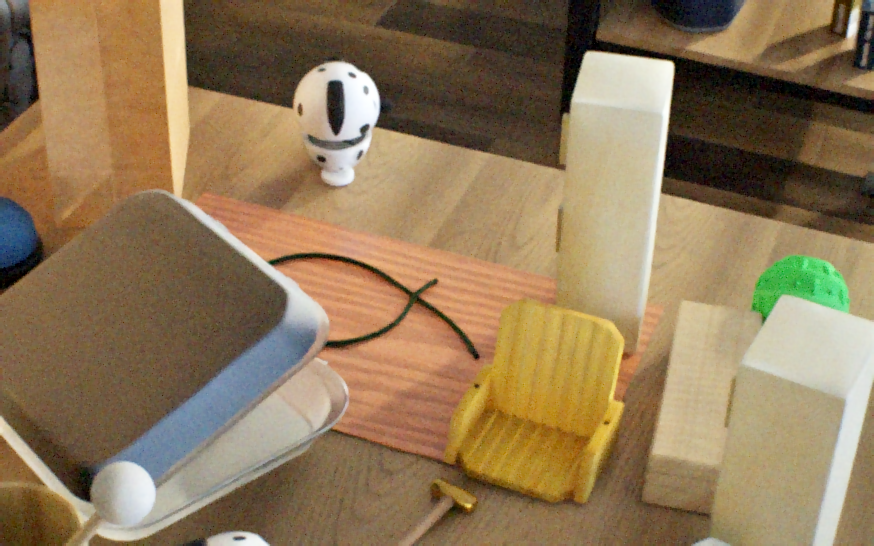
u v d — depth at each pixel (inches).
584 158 45.43
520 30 136.38
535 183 56.59
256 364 41.86
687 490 43.33
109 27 49.74
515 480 44.02
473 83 128.94
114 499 32.91
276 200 55.34
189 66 130.16
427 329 49.71
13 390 42.52
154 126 51.89
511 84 128.98
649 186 45.49
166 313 43.13
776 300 47.81
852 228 114.12
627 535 43.03
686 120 125.34
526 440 45.33
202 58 131.26
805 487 36.63
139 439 40.57
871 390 48.04
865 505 44.06
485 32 135.91
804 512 37.01
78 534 34.58
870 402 47.59
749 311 48.12
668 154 121.27
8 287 50.91
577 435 45.55
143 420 40.90
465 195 55.87
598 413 45.14
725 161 120.73
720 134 123.83
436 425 46.21
